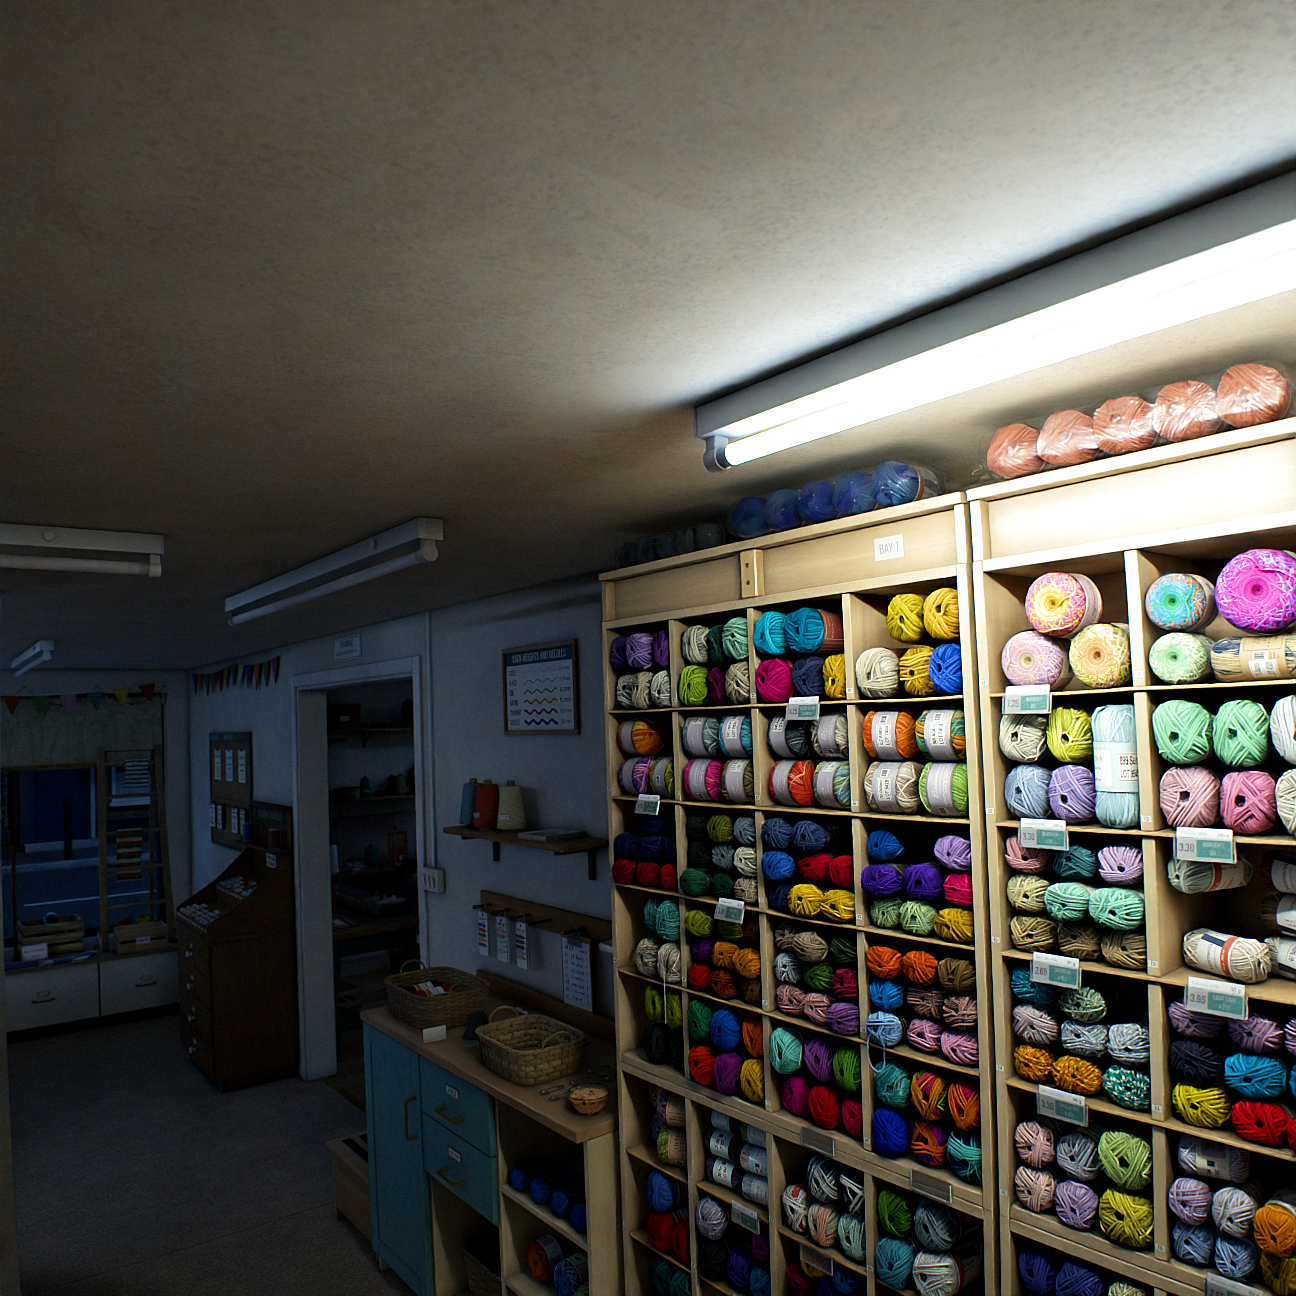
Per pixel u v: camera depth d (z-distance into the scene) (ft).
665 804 7.811
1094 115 2.343
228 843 19.957
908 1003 5.482
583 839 9.651
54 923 19.730
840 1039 5.914
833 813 5.747
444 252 2.981
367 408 4.451
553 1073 8.367
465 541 7.883
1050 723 4.741
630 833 7.351
